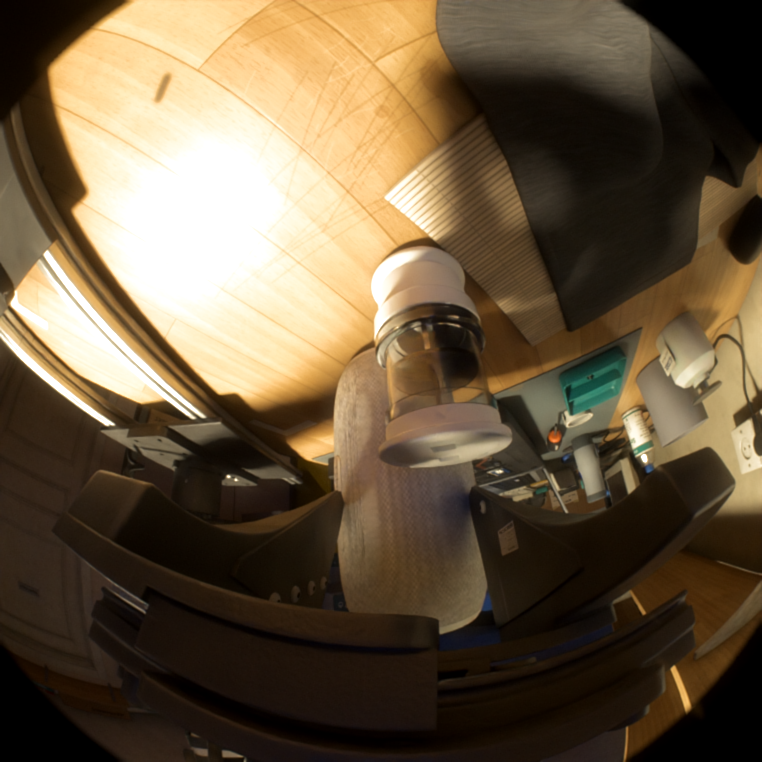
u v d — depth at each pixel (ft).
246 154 0.254
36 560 1.577
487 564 0.315
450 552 0.364
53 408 3.169
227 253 0.380
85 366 0.540
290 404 0.814
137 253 0.331
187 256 0.366
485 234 0.376
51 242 0.177
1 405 1.896
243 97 0.184
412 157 0.284
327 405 0.835
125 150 0.181
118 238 0.294
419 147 0.271
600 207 0.291
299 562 0.257
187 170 0.248
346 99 0.211
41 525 2.066
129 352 0.440
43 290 0.294
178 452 0.810
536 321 0.554
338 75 0.181
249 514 5.572
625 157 0.179
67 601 1.725
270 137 0.241
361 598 0.359
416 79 0.189
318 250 0.403
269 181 0.294
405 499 0.405
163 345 0.534
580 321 0.534
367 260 0.428
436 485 0.419
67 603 1.696
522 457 1.287
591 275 0.413
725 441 0.737
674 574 0.930
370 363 0.559
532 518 0.218
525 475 2.038
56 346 0.442
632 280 0.407
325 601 5.518
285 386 0.728
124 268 0.345
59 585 1.778
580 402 0.962
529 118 0.199
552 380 0.806
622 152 0.175
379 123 0.242
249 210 0.326
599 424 1.342
